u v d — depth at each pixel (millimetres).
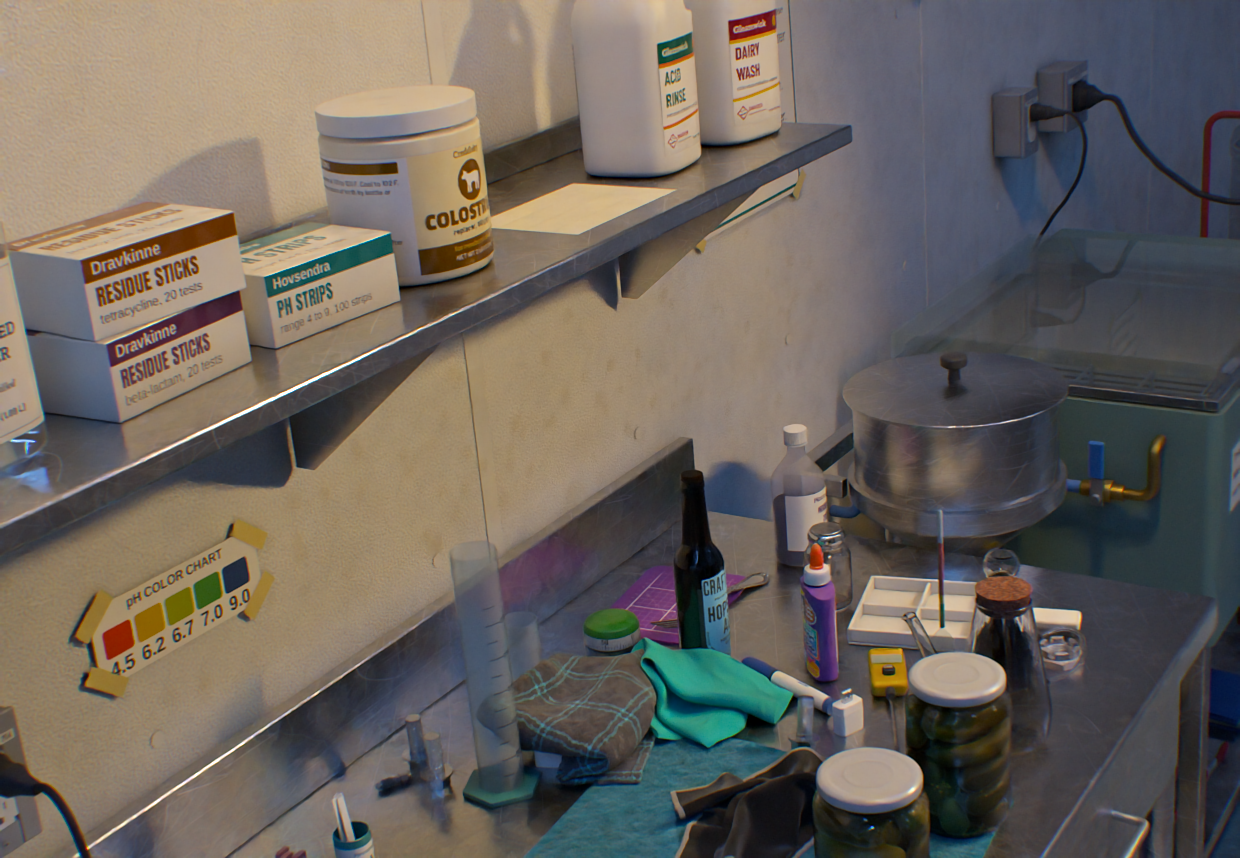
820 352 2630
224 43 1547
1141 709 1756
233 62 1558
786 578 2099
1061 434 2498
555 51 1966
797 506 2091
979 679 1536
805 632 1867
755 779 1624
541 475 2048
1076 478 2510
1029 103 3063
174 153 1514
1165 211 4059
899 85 2746
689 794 1667
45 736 1475
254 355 1361
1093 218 3628
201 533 1598
